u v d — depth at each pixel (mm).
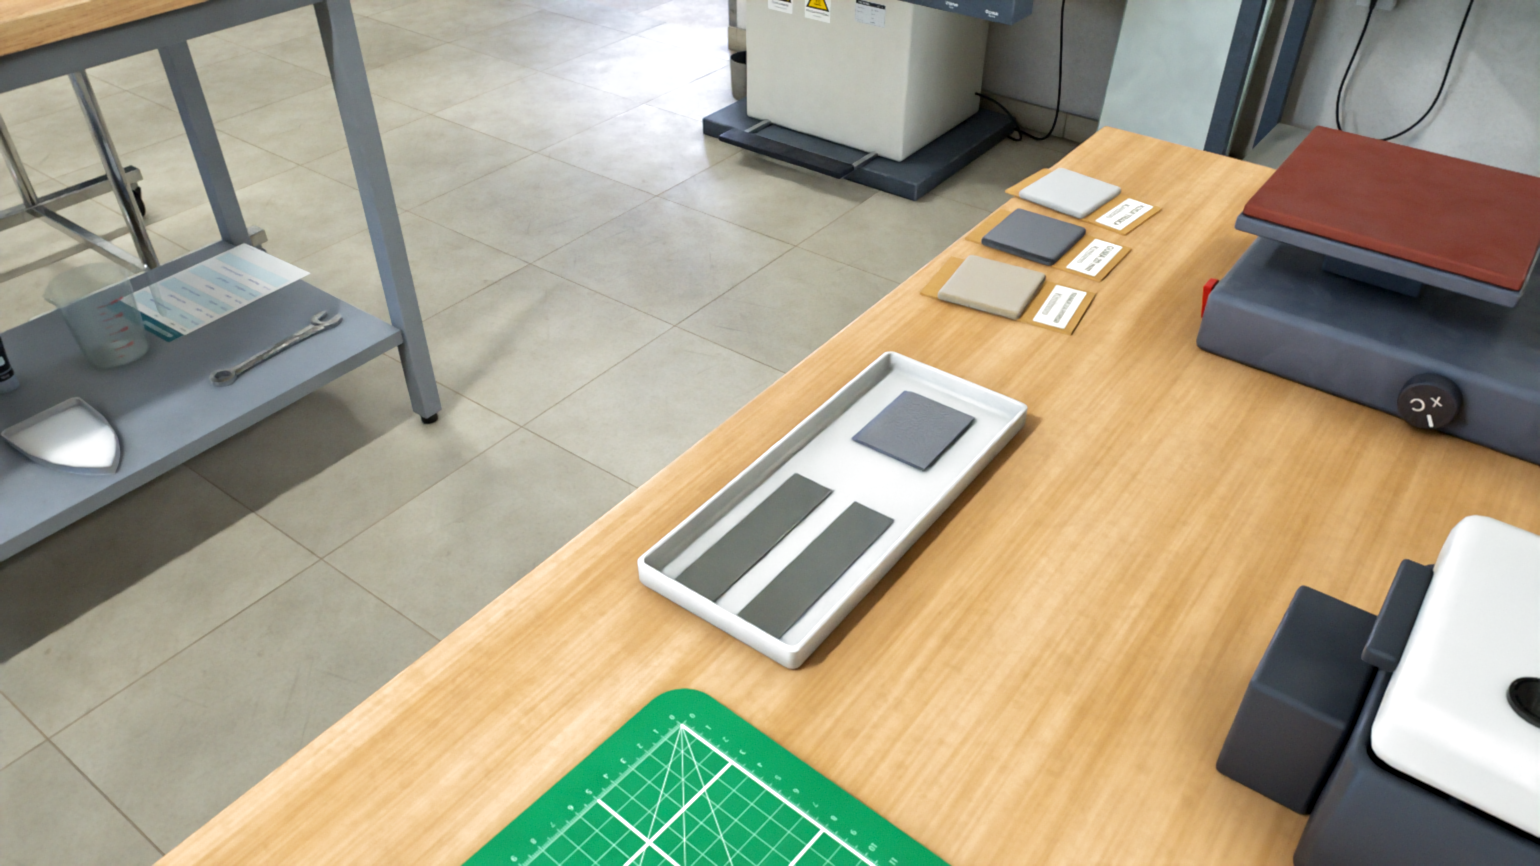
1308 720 434
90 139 3173
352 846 449
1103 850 450
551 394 2218
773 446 630
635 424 2142
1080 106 3149
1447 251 643
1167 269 821
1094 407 686
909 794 470
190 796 1493
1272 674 445
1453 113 2605
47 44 1372
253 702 1617
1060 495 621
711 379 2262
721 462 642
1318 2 2659
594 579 568
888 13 2756
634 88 3505
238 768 1528
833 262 2642
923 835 455
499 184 2961
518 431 2123
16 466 1691
